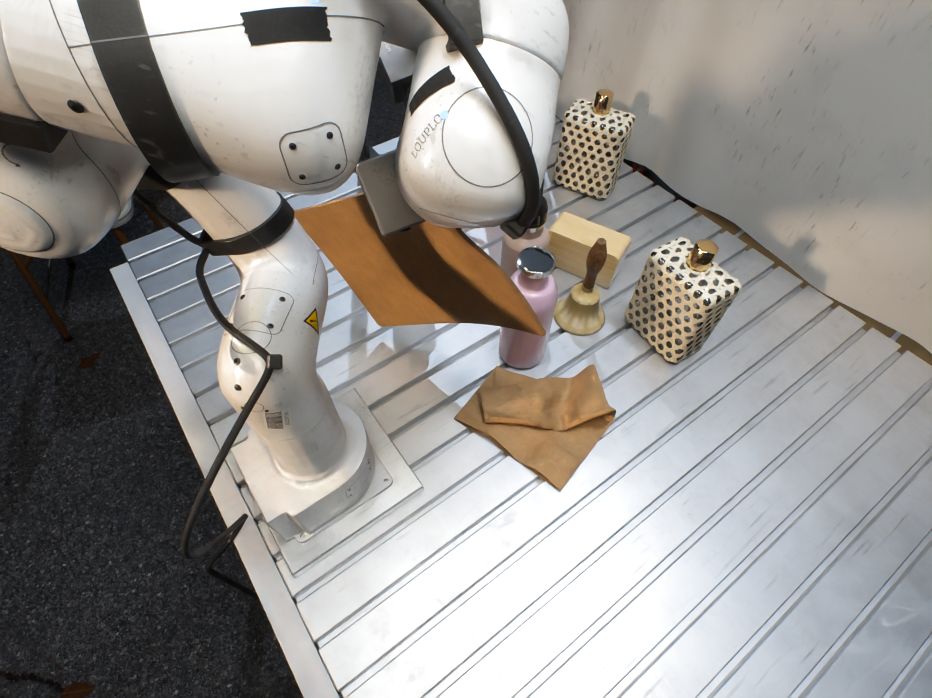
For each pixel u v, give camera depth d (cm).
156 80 20.4
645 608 56.8
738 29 75.6
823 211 78.4
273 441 48.0
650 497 63.9
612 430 69.3
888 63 64.1
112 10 19.5
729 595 57.5
